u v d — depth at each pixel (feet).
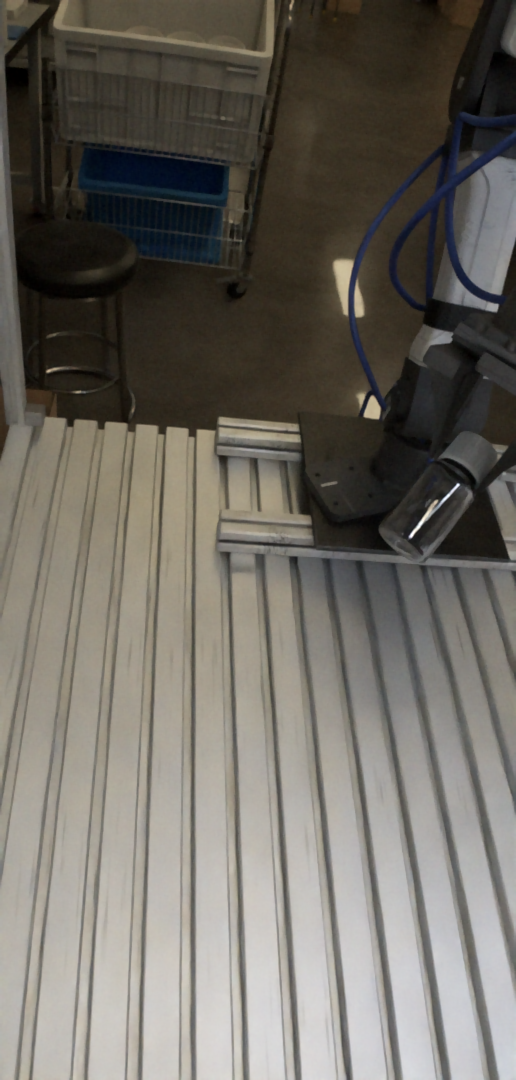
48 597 2.085
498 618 2.326
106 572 2.175
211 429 7.160
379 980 1.587
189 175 8.583
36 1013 1.415
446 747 1.963
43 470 2.407
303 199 11.070
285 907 1.662
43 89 6.932
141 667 1.985
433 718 2.017
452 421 1.541
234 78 6.776
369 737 1.949
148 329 8.117
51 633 2.010
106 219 8.117
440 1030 1.508
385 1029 1.520
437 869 1.738
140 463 2.496
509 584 2.391
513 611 2.317
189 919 1.619
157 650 2.027
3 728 1.808
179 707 1.924
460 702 2.069
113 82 6.839
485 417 2.092
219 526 2.257
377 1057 1.448
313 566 2.313
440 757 1.940
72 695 1.898
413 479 2.316
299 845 1.731
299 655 2.135
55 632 2.014
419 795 1.860
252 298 8.879
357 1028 1.481
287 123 13.334
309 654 2.097
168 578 2.195
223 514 2.262
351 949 1.589
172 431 2.627
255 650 2.076
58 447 2.487
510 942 1.665
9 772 1.777
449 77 17.838
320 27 19.370
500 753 2.018
